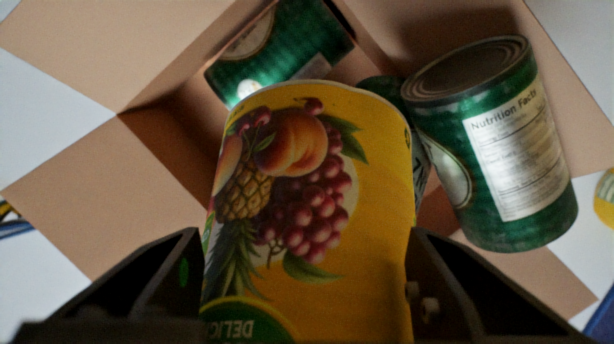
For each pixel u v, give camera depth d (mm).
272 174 130
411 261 116
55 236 278
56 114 426
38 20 255
